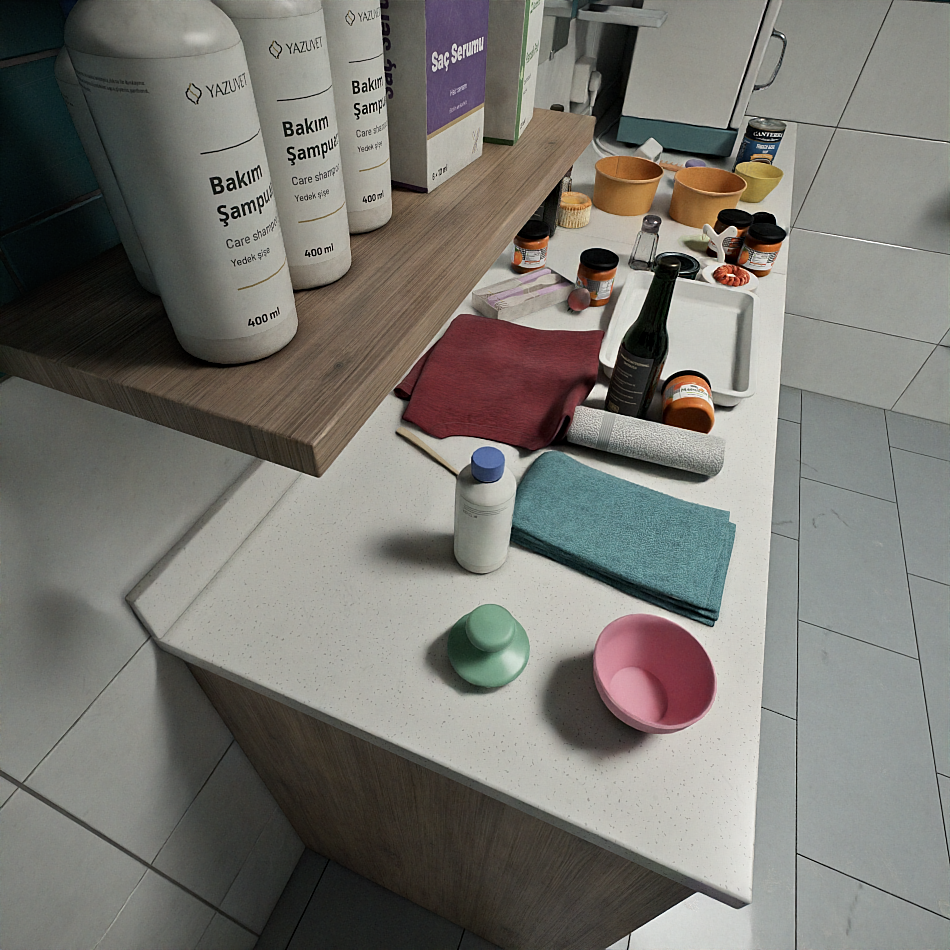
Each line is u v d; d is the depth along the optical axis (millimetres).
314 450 295
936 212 1858
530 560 664
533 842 605
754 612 628
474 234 460
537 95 1210
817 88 1767
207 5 244
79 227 396
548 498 700
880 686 1534
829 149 1851
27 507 421
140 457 503
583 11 1286
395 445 785
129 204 276
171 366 331
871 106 1750
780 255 1210
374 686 558
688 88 1488
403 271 415
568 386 845
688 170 1323
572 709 550
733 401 849
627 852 482
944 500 1997
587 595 635
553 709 549
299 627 597
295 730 664
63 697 504
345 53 368
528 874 698
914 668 1572
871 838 1294
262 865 1043
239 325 314
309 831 1091
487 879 798
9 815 489
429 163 495
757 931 1174
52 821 536
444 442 792
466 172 548
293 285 385
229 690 656
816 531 1883
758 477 768
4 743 463
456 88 494
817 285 2118
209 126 252
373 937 1145
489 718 541
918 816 1328
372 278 407
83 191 392
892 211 1896
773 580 1748
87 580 490
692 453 730
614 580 644
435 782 596
